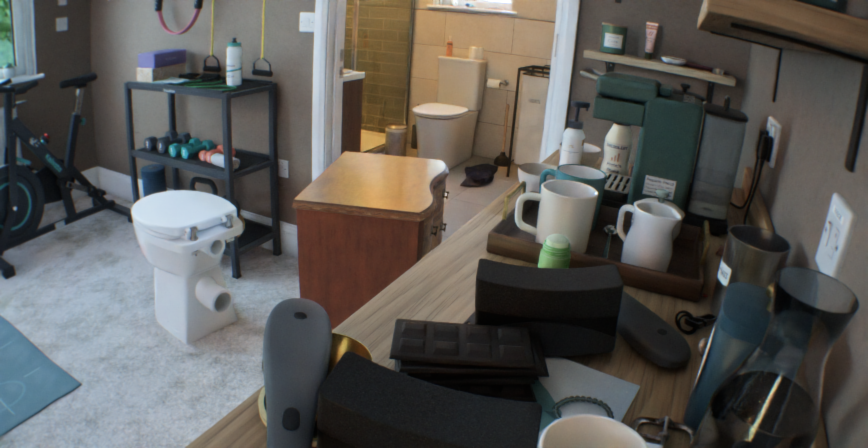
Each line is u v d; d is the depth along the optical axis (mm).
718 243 926
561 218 786
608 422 362
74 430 1422
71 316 2006
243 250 2495
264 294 2388
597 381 546
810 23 365
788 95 888
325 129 2438
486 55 4462
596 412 500
